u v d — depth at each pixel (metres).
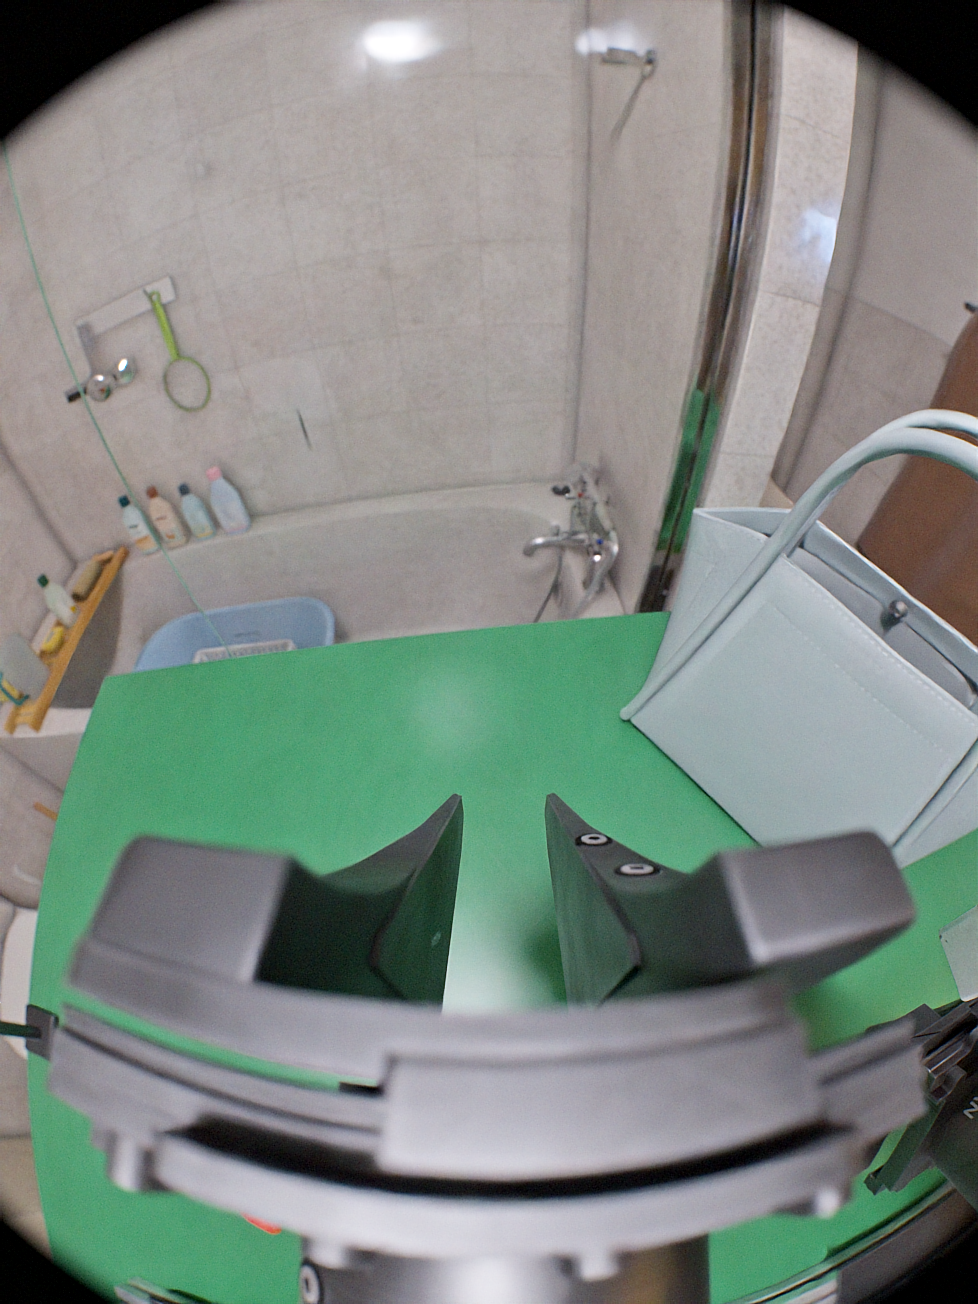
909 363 0.658
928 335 0.569
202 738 0.513
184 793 0.469
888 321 0.663
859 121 0.334
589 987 0.079
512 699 0.534
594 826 0.441
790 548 0.337
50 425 0.808
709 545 0.341
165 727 0.523
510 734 0.506
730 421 0.448
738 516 0.343
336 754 0.498
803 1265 0.138
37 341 0.613
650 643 0.576
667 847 0.424
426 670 0.563
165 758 0.496
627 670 0.552
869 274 0.647
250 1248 0.178
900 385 0.712
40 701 0.819
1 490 0.817
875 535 0.767
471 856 0.428
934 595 0.628
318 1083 0.299
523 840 0.436
